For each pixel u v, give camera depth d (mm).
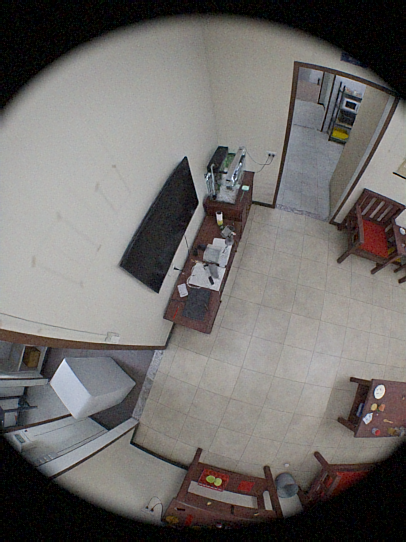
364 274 2171
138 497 864
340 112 2761
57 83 334
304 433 1562
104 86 512
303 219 2632
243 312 2256
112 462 1221
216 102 1492
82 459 853
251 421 1738
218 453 1613
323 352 1914
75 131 518
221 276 1913
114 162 785
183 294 1900
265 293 2305
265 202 2722
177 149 1270
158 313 1781
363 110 1352
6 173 345
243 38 788
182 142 1296
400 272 2062
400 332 1758
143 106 779
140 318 1470
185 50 788
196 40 807
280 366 1946
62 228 640
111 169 785
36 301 582
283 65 928
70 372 1370
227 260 1974
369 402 1195
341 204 2115
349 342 1890
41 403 2014
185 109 1145
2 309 434
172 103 982
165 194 1177
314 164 3085
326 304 2125
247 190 2080
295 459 1431
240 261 2513
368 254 1875
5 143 296
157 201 1120
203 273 1952
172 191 1248
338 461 1278
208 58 1040
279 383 1870
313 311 2123
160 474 1298
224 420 1785
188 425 1804
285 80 1057
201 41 858
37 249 550
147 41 518
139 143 888
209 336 2202
